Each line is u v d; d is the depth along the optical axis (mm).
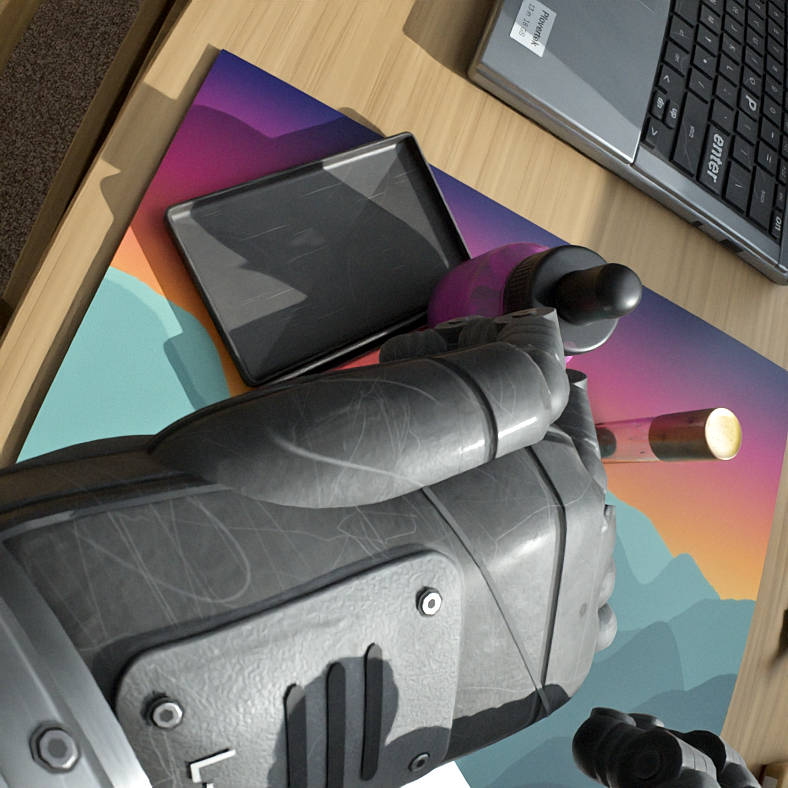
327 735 73
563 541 92
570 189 329
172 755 61
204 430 76
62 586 61
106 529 65
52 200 527
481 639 86
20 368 225
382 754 80
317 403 80
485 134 314
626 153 326
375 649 74
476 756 267
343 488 77
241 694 64
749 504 344
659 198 343
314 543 74
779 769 320
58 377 227
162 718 59
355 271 272
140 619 62
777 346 374
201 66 264
